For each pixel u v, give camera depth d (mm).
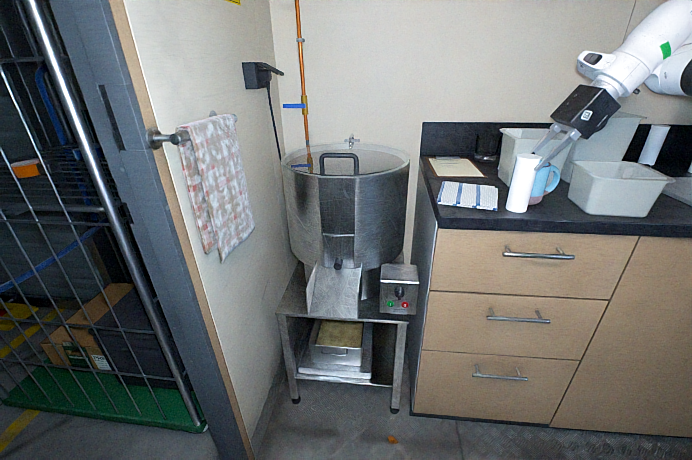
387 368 1297
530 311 899
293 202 976
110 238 1614
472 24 1071
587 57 659
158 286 737
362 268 981
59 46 1204
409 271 999
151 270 716
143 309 1163
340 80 1202
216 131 678
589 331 908
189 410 1023
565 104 705
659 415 1040
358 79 1193
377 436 1214
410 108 1220
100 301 1493
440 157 1209
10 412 1307
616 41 1044
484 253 828
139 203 621
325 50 1160
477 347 986
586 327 903
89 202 1484
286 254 1433
